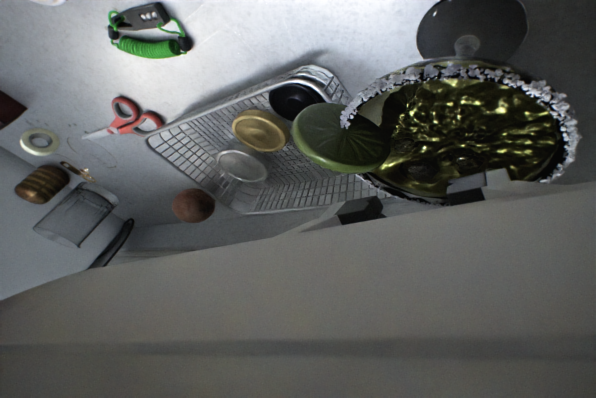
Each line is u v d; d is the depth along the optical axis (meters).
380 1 0.296
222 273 0.067
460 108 0.185
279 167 0.534
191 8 0.355
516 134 0.188
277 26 0.344
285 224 0.633
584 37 0.273
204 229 0.777
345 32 0.328
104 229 0.969
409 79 0.173
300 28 0.338
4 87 0.588
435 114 0.193
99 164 0.728
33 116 0.641
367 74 0.358
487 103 0.178
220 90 0.441
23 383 0.055
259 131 0.455
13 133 0.727
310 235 0.070
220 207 0.726
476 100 0.178
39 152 0.649
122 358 0.053
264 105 0.440
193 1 0.348
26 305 0.091
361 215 0.106
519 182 0.083
